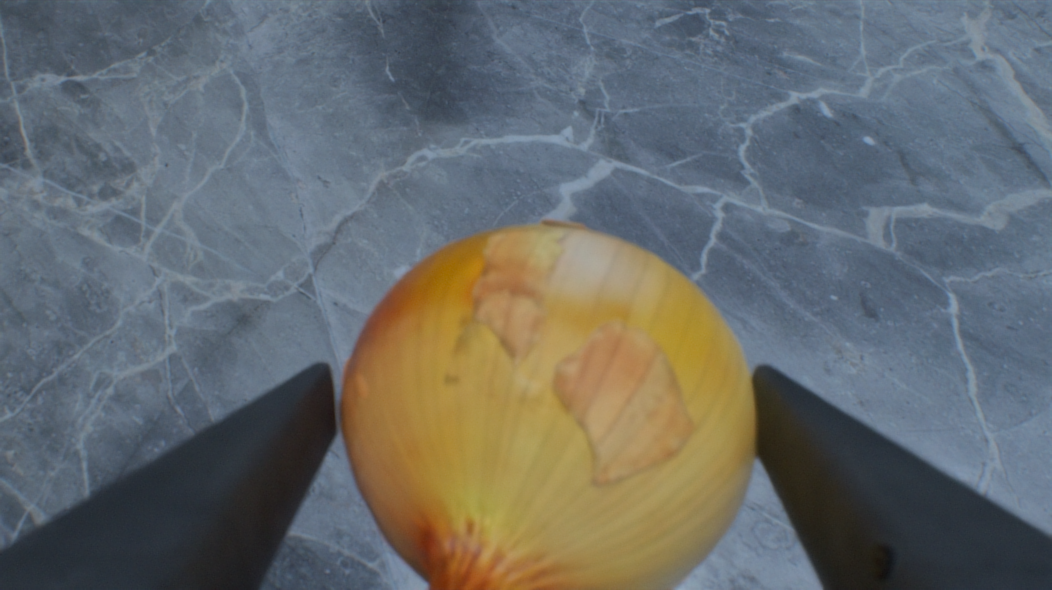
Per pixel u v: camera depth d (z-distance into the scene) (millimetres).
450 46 495
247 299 415
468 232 425
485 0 514
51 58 522
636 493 121
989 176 416
